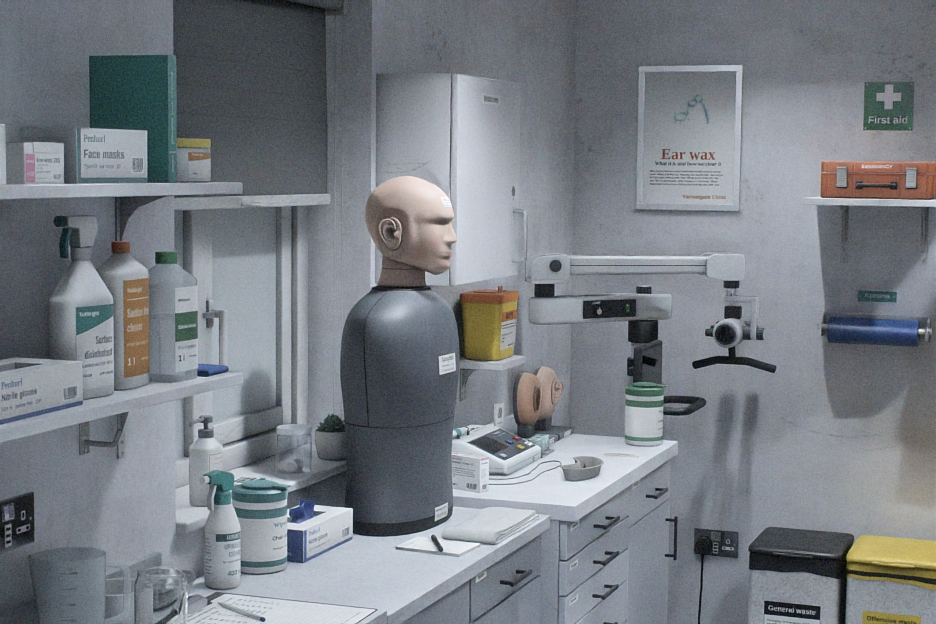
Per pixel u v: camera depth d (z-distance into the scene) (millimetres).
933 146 5047
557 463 4404
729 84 5245
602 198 5430
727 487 5359
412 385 3587
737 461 5340
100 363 2631
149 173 2752
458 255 3929
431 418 3645
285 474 3664
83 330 2595
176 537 3176
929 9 5019
